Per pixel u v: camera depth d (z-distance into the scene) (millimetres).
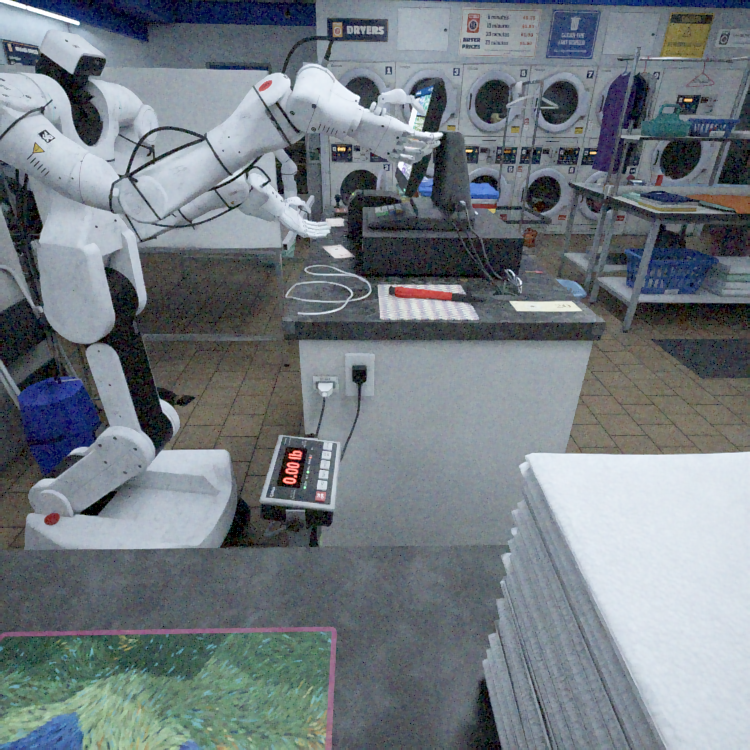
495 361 1144
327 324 1078
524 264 1500
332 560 505
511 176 6370
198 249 2802
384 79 5812
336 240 1737
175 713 375
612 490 265
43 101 920
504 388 1181
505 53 5715
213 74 2382
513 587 324
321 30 5566
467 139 6142
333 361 1133
